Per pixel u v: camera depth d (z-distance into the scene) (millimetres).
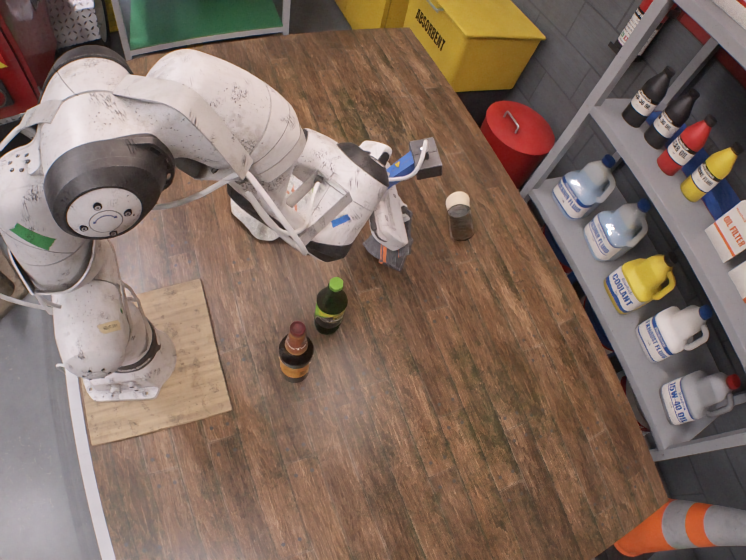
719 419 1380
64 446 1355
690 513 1159
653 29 915
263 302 1014
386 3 2125
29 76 1375
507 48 1749
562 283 1191
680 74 1204
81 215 320
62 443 1358
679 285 1489
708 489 1450
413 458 912
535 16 1794
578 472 951
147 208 365
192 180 1131
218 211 1102
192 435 852
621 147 1125
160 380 859
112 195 323
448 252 1167
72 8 1710
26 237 372
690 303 1452
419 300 1087
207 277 1016
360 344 1010
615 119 1168
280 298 1026
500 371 1038
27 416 1365
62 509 1252
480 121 2217
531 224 1267
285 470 856
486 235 1216
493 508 886
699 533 1098
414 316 1065
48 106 324
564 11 1627
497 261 1183
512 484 917
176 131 369
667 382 1289
